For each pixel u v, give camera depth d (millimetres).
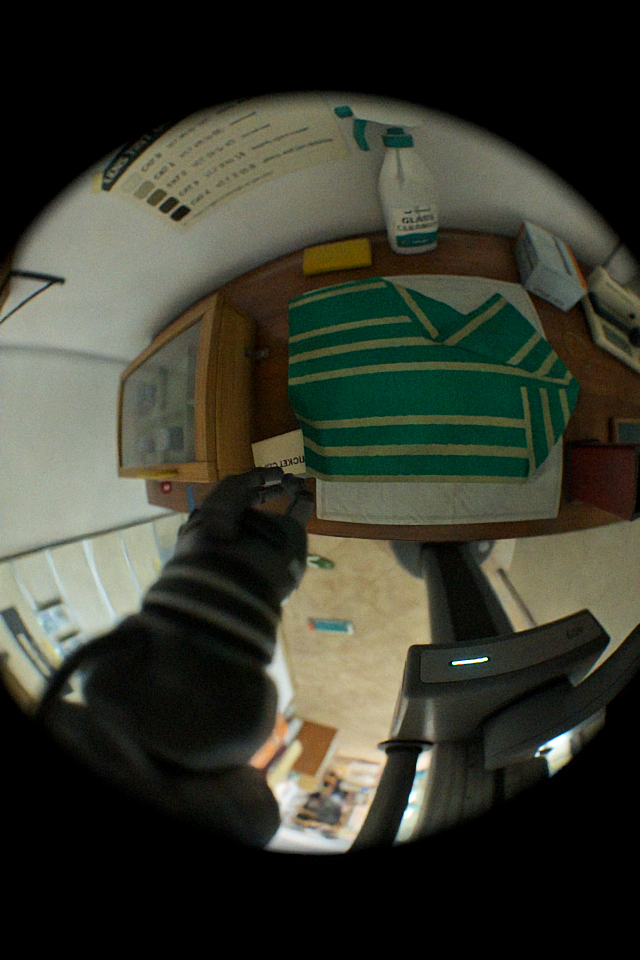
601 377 105
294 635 1492
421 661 157
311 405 283
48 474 294
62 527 329
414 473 244
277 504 321
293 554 101
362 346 248
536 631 118
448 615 410
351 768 1335
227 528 81
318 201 150
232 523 81
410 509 251
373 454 259
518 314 157
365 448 262
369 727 1357
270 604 70
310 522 304
